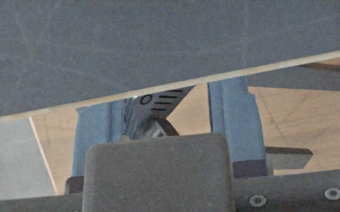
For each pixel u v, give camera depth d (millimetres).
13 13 135
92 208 198
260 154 247
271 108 659
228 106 263
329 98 648
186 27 131
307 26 128
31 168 1690
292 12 128
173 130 576
